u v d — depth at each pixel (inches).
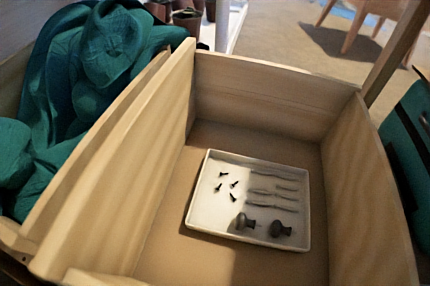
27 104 12.62
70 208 5.09
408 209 13.85
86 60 9.84
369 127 9.95
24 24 13.77
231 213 12.51
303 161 15.58
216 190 13.32
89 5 13.90
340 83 12.06
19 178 7.42
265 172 14.27
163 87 9.48
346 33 44.29
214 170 14.47
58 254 4.36
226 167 14.69
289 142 16.78
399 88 28.79
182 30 13.28
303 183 14.11
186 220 11.32
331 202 12.56
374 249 7.39
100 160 6.21
